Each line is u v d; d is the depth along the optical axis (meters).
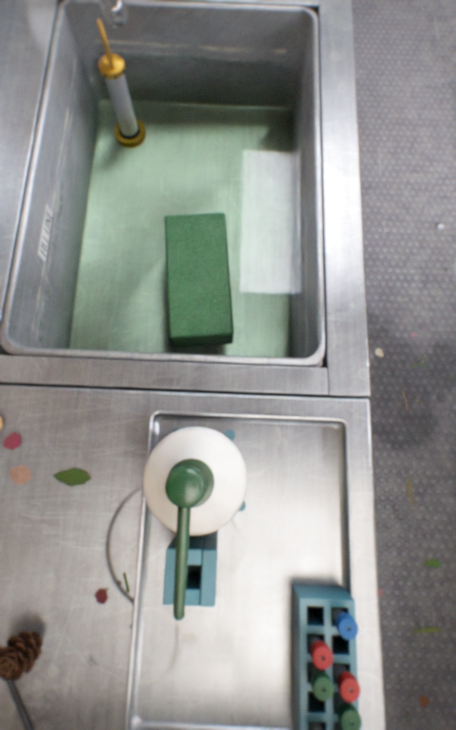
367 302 1.500
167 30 0.722
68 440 0.508
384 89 1.736
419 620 1.247
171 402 0.520
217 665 0.446
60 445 0.506
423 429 1.389
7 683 0.439
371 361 1.446
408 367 1.441
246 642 0.451
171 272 0.669
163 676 0.443
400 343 1.463
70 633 0.456
